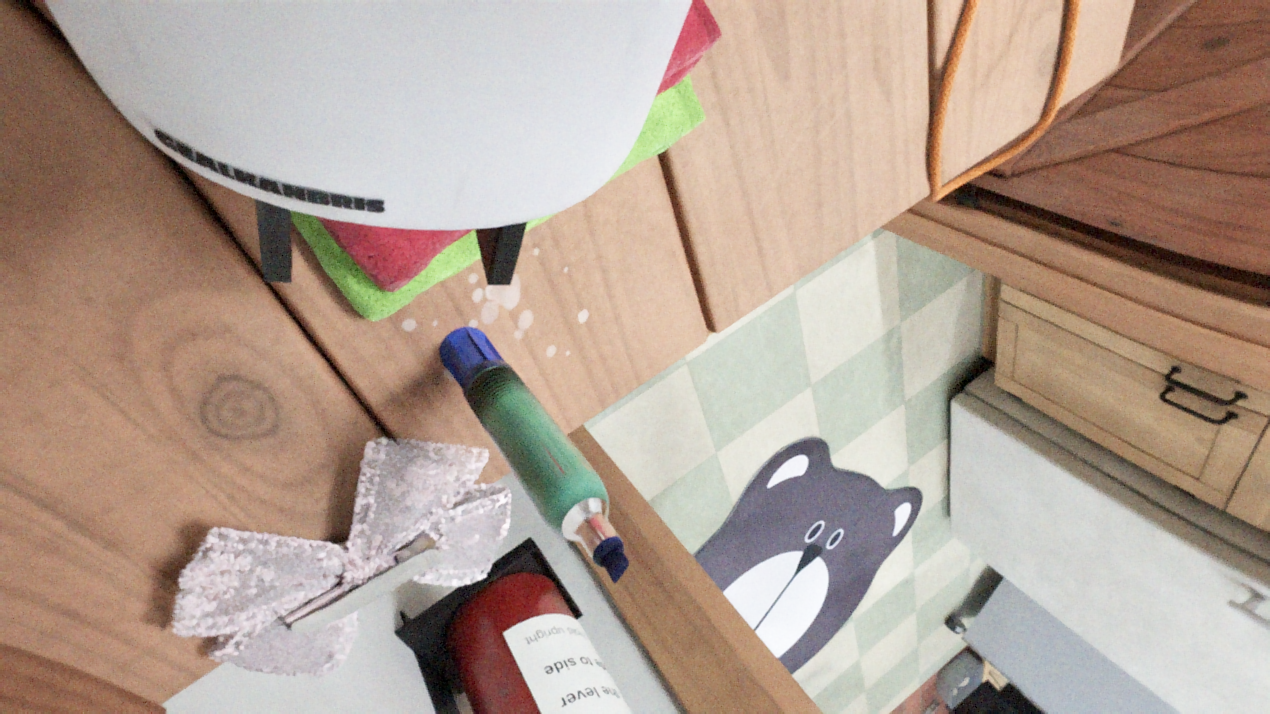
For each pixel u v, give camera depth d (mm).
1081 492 1822
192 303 183
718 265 271
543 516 166
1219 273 1071
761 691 825
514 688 547
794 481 1944
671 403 1555
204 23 71
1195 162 1127
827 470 2003
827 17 243
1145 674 2027
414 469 224
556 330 246
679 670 870
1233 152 1109
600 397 272
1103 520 1809
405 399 229
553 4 75
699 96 232
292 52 72
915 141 295
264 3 68
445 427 241
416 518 251
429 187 89
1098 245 1195
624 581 981
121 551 204
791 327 1642
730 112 241
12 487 184
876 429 2045
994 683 3515
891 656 2945
